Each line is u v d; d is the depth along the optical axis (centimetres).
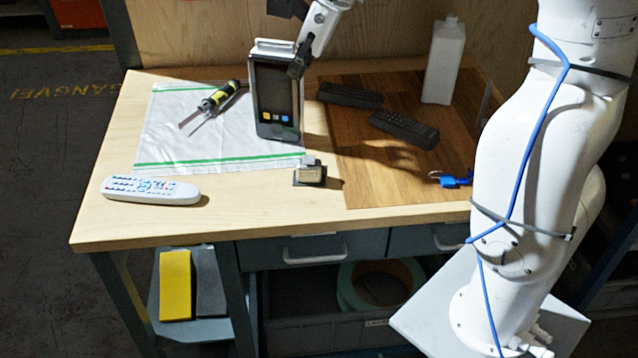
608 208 144.6
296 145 104.1
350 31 128.0
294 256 98.3
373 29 128.5
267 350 149.4
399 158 101.3
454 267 78.7
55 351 163.4
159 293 127.4
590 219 48.6
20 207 212.7
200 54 127.3
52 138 249.1
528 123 38.7
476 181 45.6
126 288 98.8
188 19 120.4
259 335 168.8
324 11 80.4
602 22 37.6
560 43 40.2
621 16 37.2
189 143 104.0
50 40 328.4
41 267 189.0
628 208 136.8
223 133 106.7
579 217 46.8
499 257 47.1
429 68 109.9
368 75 126.0
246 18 122.0
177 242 86.9
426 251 102.8
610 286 152.8
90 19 321.3
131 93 118.4
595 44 38.7
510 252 45.8
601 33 38.1
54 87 285.0
